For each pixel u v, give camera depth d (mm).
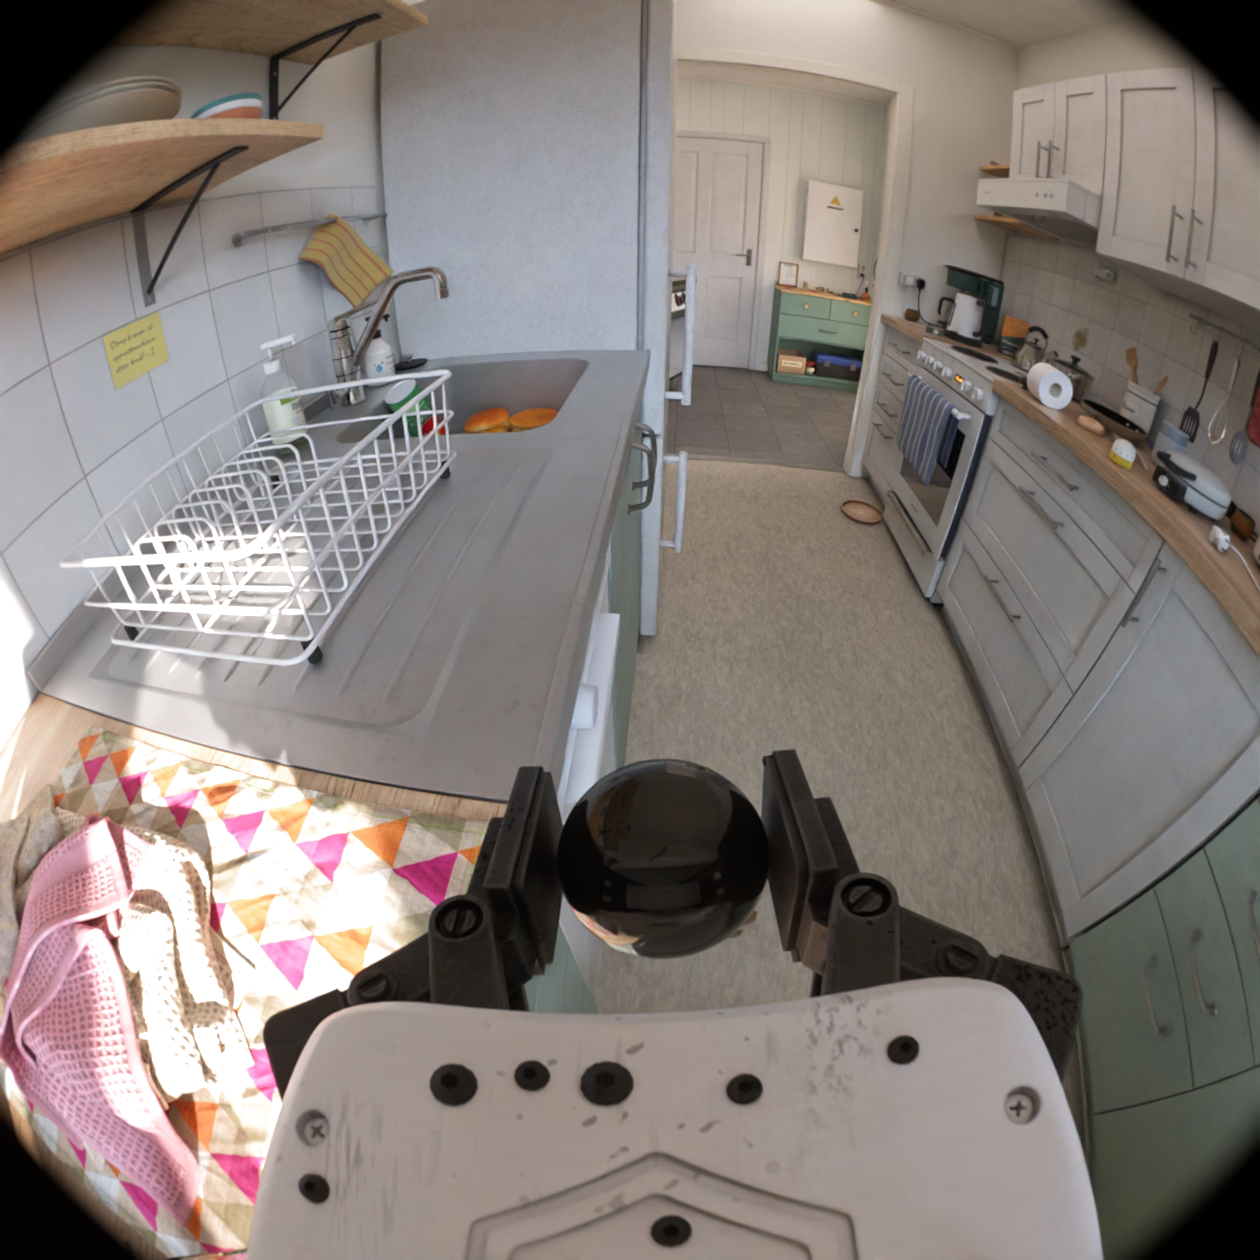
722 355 4176
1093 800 876
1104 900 752
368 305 764
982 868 1100
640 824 109
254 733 313
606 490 550
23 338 208
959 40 965
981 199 1225
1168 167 449
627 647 1140
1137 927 627
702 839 108
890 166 1586
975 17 772
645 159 794
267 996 186
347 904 234
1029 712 1184
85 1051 93
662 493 1480
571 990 510
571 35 575
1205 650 589
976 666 1477
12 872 146
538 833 108
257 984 189
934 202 1635
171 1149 94
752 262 3589
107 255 278
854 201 3013
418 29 521
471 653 377
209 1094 134
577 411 750
